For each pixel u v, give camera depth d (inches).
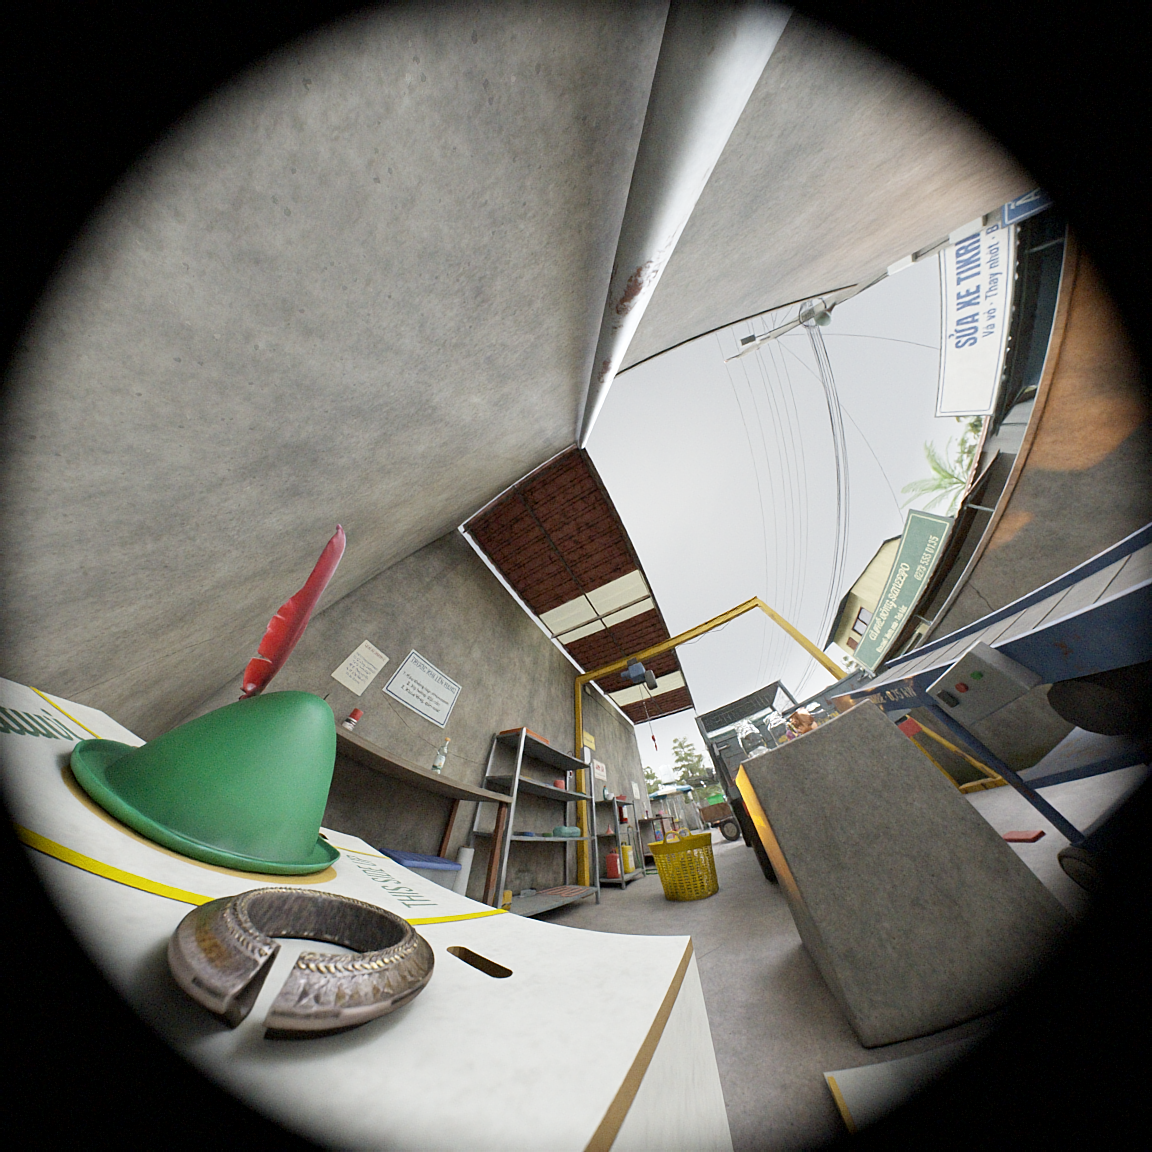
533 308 9.99
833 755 16.99
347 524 20.14
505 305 8.75
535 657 124.92
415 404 12.64
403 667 53.16
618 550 120.47
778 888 26.40
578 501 106.36
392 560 57.74
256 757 2.77
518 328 11.29
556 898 37.51
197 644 8.43
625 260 6.02
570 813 78.38
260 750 2.94
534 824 60.39
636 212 3.67
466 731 61.46
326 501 13.83
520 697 95.26
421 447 18.96
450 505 52.94
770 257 9.10
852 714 18.42
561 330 13.71
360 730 35.28
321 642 35.71
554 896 39.07
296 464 8.48
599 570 128.05
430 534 69.09
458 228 3.67
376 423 11.41
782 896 22.54
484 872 37.02
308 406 6.42
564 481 101.10
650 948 2.00
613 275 7.39
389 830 28.22
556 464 92.66
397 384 9.75
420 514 40.44
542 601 141.77
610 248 7.02
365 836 24.05
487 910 3.67
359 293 3.96
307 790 3.60
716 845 115.34
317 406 6.84
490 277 6.49
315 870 2.41
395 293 4.84
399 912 2.44
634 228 4.33
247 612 13.42
